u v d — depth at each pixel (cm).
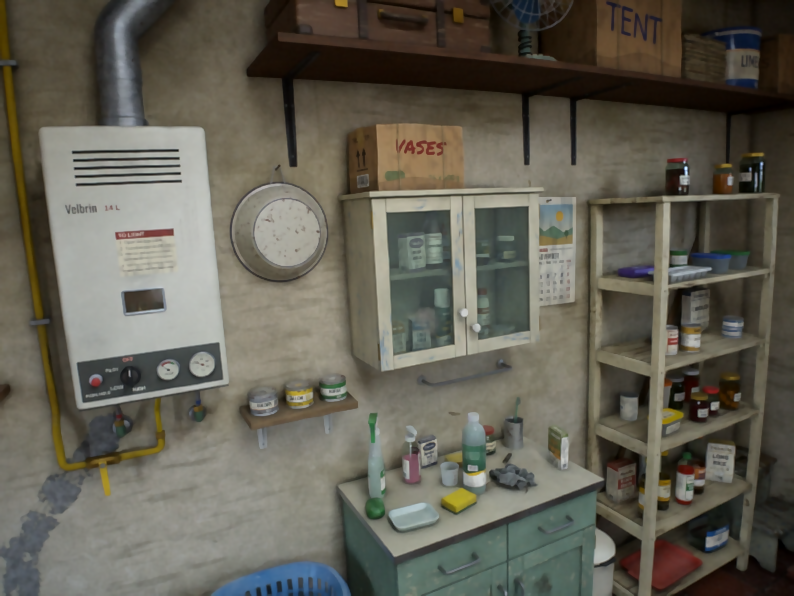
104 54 121.9
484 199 165.5
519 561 164.3
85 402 122.2
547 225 207.9
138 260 124.0
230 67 149.7
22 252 132.8
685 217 245.8
